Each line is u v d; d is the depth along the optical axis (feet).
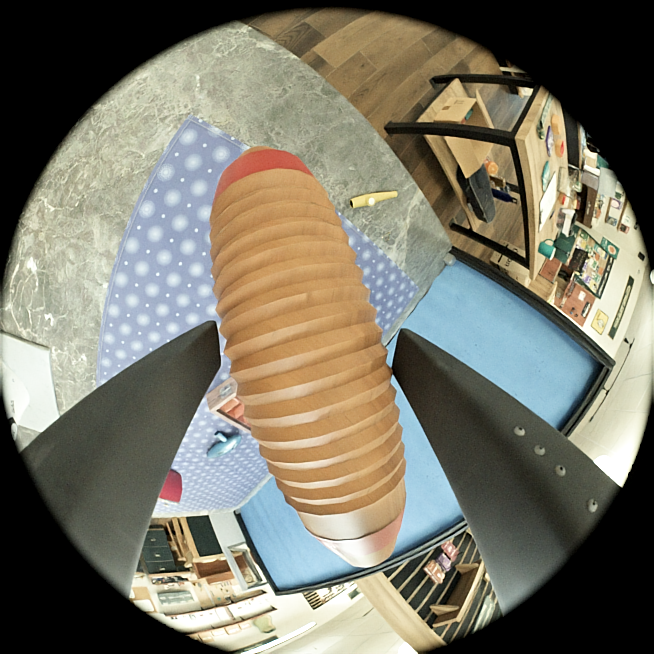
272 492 3.284
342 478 0.243
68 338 0.855
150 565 5.299
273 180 0.269
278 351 0.247
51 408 0.878
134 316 1.087
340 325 0.262
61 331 0.804
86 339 0.945
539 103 1.028
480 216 4.414
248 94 0.699
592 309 10.352
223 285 0.279
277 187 0.267
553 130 1.338
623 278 7.902
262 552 3.074
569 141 5.086
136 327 1.127
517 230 7.774
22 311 0.546
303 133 0.971
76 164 0.440
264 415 0.256
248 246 0.260
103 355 1.065
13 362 0.547
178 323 1.279
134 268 0.951
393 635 3.745
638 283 6.593
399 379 0.310
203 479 2.460
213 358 0.286
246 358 0.265
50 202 0.439
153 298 1.105
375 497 0.254
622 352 7.163
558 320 1.333
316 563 2.346
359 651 3.227
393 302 2.209
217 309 0.296
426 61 2.170
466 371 0.203
